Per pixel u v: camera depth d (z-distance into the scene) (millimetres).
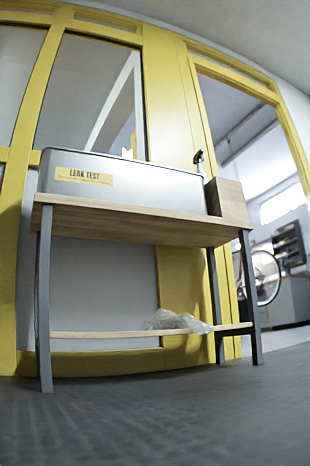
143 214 943
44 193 811
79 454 271
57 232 1038
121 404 554
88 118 3086
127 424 407
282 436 273
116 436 346
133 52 2200
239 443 282
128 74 2233
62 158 922
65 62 2267
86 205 860
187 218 1011
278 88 2517
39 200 798
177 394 634
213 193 1164
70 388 735
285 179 5432
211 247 1328
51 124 3091
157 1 1826
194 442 308
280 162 4832
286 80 2700
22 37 1878
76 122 3124
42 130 3165
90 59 2282
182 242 1246
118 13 1827
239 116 3692
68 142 3463
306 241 4895
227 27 2092
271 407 410
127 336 807
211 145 1685
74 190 907
